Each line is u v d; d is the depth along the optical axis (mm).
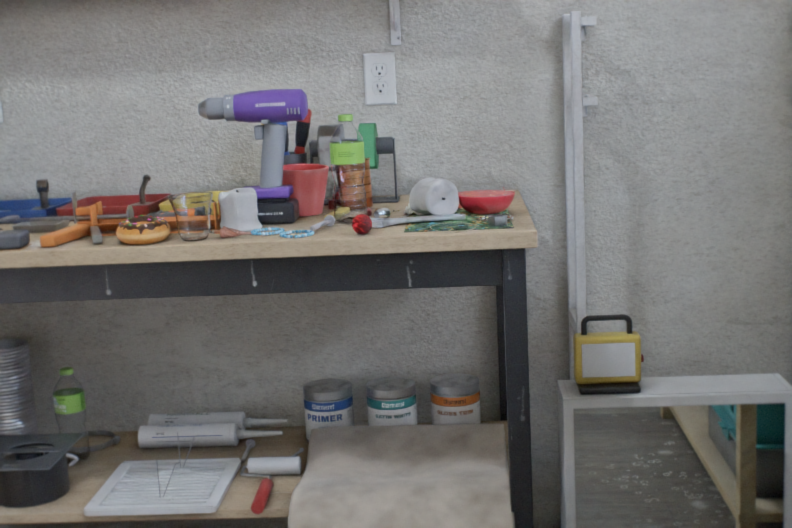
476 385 2408
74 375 2631
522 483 2011
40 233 2174
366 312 2562
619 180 2474
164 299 2584
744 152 2447
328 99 2478
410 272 1962
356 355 2582
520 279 1943
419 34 2441
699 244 2489
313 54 2462
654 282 2511
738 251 2487
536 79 2444
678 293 2512
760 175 2454
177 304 2585
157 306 2589
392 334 2568
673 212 2480
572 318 2426
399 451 2276
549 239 2507
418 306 2553
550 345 2551
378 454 2270
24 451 2202
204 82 2487
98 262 1960
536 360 2560
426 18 2434
